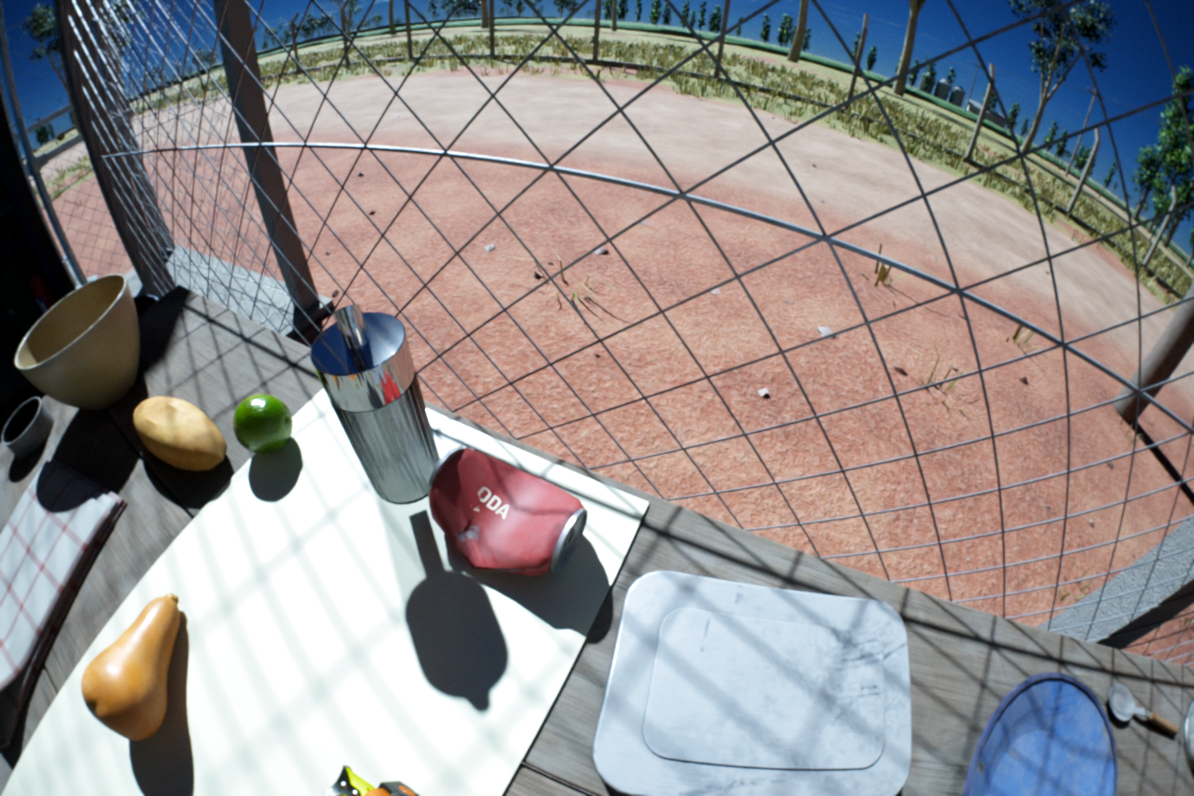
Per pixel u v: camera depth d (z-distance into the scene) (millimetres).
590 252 374
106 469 337
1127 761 126
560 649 276
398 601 292
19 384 1373
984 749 184
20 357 292
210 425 350
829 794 158
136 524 302
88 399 350
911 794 188
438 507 311
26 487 297
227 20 906
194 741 192
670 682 207
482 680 258
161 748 180
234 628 258
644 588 246
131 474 338
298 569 299
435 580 305
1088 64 111
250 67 1078
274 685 235
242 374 446
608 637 286
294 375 448
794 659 212
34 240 921
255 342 485
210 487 342
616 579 316
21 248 1638
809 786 163
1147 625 275
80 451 346
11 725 124
